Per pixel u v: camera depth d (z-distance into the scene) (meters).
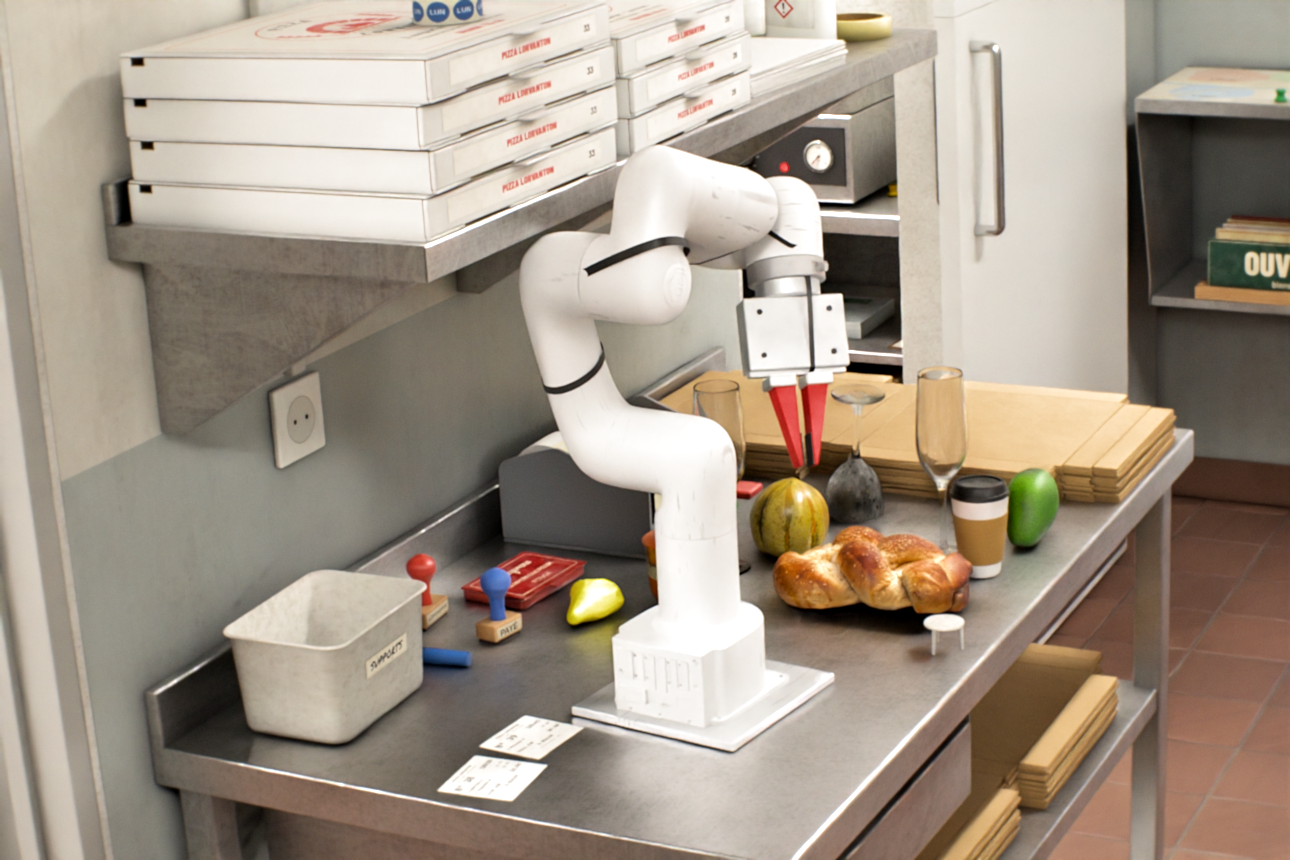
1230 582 5.127
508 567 2.825
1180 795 4.193
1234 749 4.354
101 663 2.360
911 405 3.240
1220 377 5.538
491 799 2.282
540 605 2.750
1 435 2.243
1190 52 5.358
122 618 2.384
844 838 2.232
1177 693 4.609
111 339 2.335
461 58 2.160
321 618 2.579
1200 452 5.611
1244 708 4.517
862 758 2.323
